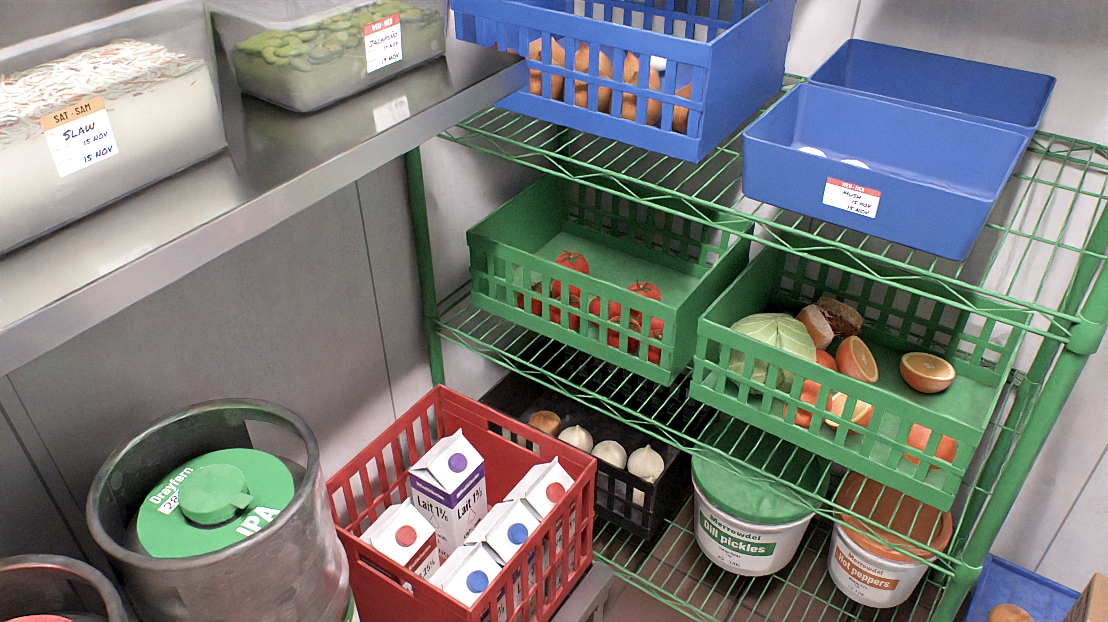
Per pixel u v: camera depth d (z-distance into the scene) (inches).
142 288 25.48
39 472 38.86
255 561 33.35
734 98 44.31
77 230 26.28
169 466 39.49
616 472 60.18
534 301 56.72
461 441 55.65
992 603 59.23
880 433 44.99
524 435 55.54
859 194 36.53
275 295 47.38
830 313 53.20
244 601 34.20
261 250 45.36
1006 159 39.10
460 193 58.65
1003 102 45.44
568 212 65.61
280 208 28.93
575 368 74.90
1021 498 59.39
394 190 52.72
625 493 65.75
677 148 43.08
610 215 63.25
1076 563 59.53
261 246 45.26
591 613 59.98
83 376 39.04
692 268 61.49
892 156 42.01
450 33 51.94
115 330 39.60
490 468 60.09
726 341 47.86
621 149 63.86
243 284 45.14
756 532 56.16
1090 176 46.30
